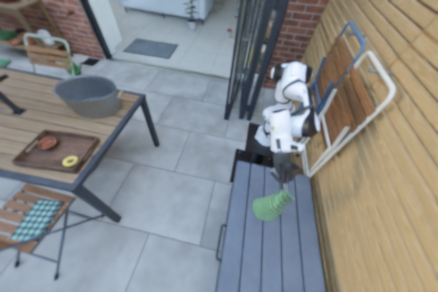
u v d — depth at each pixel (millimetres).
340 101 1190
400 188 788
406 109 834
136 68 3134
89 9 2729
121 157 2036
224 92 2848
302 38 2326
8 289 1359
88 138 1245
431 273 644
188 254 1505
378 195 881
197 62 3358
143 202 1743
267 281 981
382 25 1105
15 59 3083
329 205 1234
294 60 2546
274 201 859
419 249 686
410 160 778
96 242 1534
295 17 2180
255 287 964
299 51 2446
